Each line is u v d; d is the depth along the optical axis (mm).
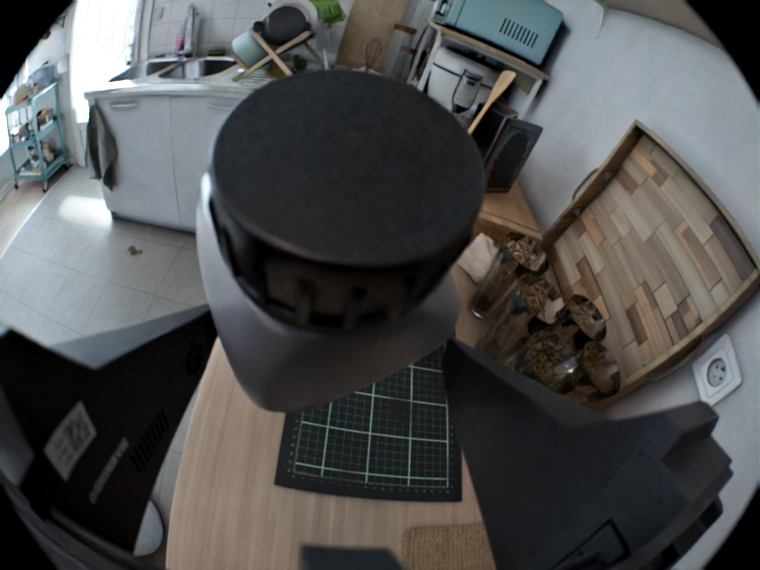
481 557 289
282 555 252
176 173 1265
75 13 603
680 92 308
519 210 705
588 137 624
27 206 1279
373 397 397
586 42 584
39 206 1330
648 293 403
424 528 305
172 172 1258
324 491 310
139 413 52
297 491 304
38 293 1042
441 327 88
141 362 52
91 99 861
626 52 435
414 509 322
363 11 1106
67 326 1046
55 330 1001
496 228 646
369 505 314
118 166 1194
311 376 73
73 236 1329
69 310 1094
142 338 55
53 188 1465
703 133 278
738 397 196
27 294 999
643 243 429
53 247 1229
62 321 1045
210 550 228
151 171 1242
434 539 298
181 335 69
